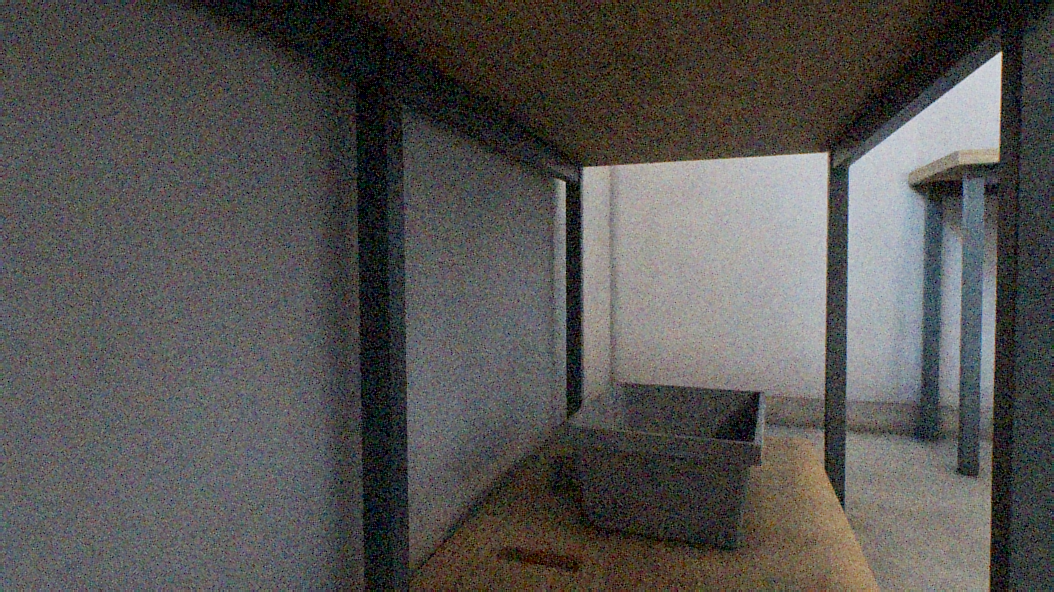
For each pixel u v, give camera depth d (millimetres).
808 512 1088
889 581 1212
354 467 798
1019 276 520
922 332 2172
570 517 1076
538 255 1576
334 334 756
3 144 409
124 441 492
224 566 591
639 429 1342
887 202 2228
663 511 980
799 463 1350
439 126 1029
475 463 1185
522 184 1450
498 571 891
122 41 489
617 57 797
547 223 1654
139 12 503
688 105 1047
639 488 989
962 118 2144
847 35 726
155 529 520
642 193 2509
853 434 2230
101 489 474
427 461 994
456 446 1101
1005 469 536
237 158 604
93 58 467
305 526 706
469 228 1152
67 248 449
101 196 473
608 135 1291
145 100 508
